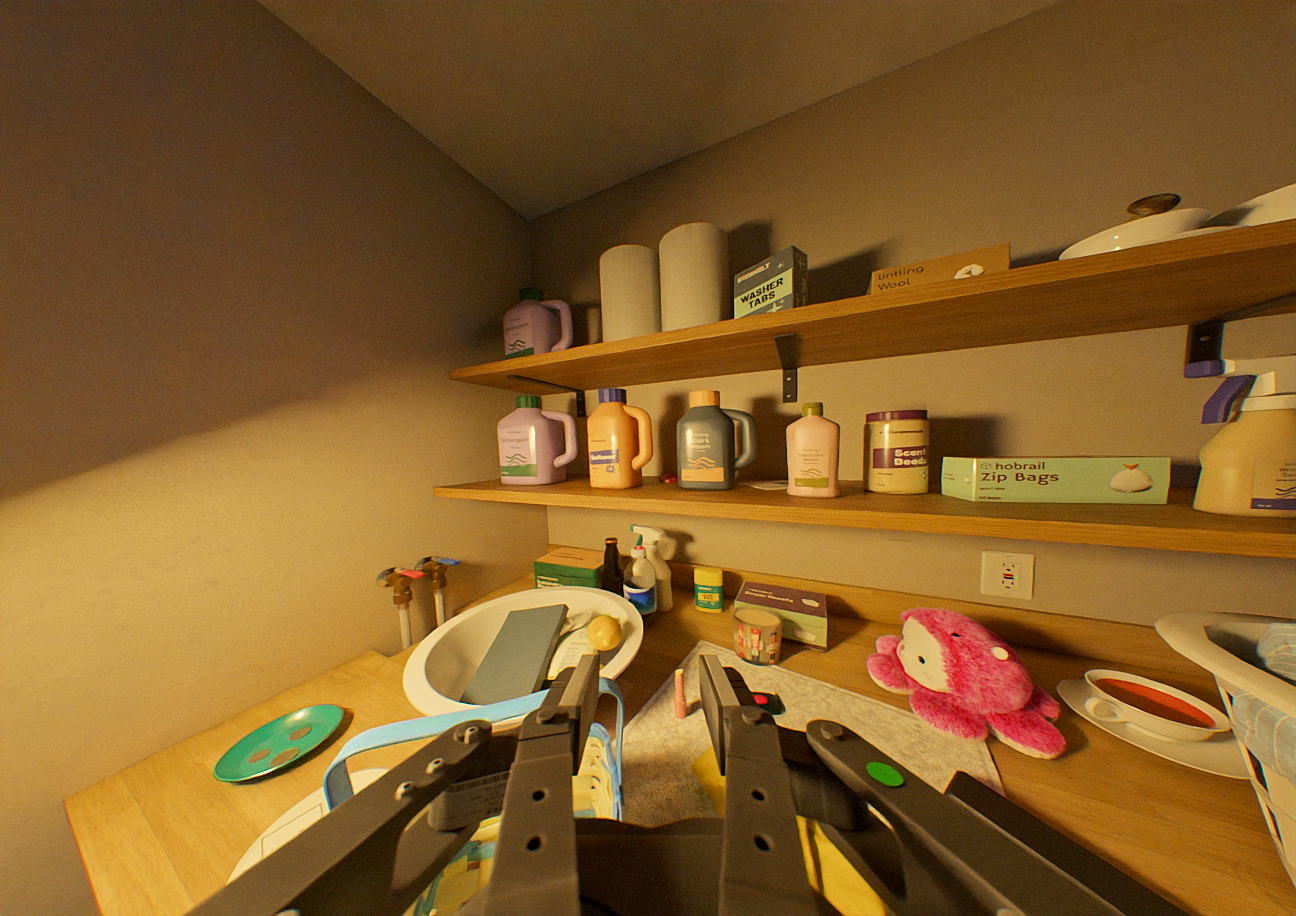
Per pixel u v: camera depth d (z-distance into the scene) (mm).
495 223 889
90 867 304
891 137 622
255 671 497
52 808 362
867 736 418
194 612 447
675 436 859
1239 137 463
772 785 61
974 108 572
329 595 575
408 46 560
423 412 718
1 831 339
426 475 724
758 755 74
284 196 526
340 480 589
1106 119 511
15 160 346
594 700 116
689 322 598
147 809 353
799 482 497
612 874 50
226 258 472
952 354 613
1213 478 334
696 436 581
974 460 424
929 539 652
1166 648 523
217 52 465
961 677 425
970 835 56
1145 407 521
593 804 324
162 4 425
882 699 481
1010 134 556
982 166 574
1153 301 405
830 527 724
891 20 540
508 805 57
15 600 345
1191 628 314
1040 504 401
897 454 489
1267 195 353
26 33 351
